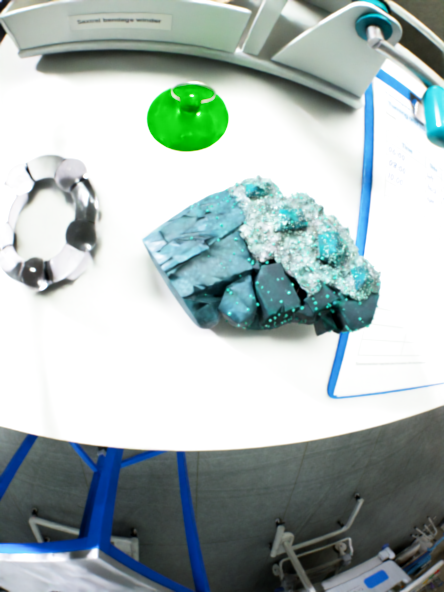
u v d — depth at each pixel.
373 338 0.199
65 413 0.142
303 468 1.303
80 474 0.936
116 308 0.145
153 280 0.149
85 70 0.109
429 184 0.197
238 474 1.180
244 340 0.171
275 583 1.590
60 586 0.162
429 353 0.230
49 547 0.179
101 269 0.139
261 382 0.180
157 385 0.159
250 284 0.120
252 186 0.125
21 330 0.126
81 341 0.141
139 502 1.047
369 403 0.217
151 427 0.161
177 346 0.159
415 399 0.242
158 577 0.238
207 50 0.118
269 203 0.129
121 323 0.147
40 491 0.871
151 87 0.126
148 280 0.148
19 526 0.825
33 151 0.111
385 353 0.207
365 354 0.199
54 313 0.133
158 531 1.109
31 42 0.072
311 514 1.431
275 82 0.148
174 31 0.098
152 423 0.161
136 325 0.150
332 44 0.103
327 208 0.174
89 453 0.941
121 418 0.154
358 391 0.204
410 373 0.224
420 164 0.191
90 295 0.139
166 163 0.140
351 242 0.128
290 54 0.120
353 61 0.114
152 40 0.105
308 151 0.164
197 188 0.148
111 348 0.147
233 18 0.089
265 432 0.188
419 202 0.195
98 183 0.130
